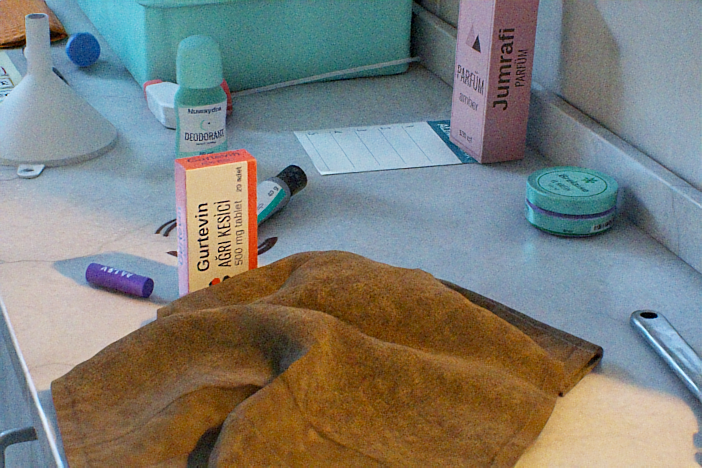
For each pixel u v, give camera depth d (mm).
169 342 905
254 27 1415
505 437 859
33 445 1127
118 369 905
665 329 986
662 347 964
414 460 847
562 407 911
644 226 1150
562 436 881
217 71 1230
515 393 882
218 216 995
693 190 1099
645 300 1045
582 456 862
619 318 1020
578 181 1161
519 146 1280
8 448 1315
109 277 1039
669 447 872
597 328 1006
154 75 1403
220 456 810
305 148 1300
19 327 994
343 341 889
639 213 1155
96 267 1047
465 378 883
